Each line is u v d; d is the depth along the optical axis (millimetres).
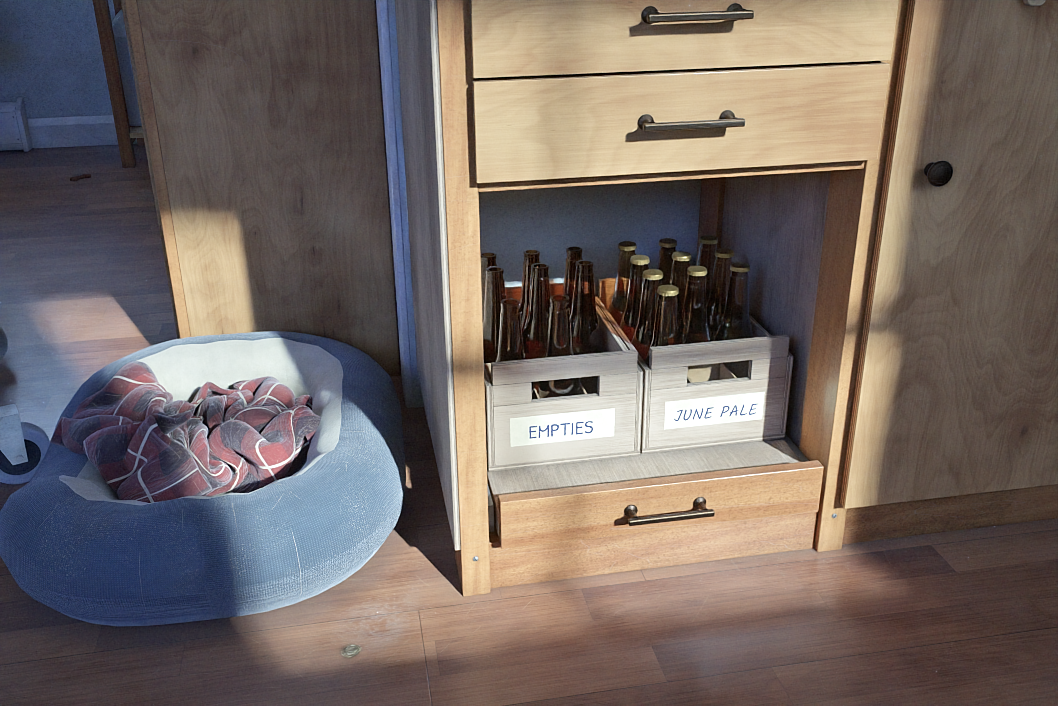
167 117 1748
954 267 1305
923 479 1435
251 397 1689
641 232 1843
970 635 1312
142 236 2853
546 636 1315
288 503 1315
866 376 1347
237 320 1914
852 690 1224
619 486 1355
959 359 1364
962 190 1263
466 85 1116
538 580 1415
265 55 1737
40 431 1657
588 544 1406
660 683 1236
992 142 1244
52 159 3675
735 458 1474
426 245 1394
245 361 1771
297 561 1302
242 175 1810
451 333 1232
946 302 1324
